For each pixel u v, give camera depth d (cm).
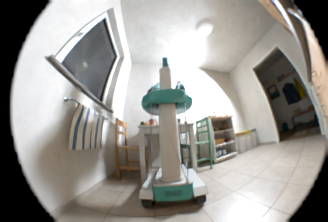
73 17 23.4
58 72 28.4
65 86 36.3
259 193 30.1
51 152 21.6
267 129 140.0
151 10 98.3
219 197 44.5
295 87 119.2
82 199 29.6
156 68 219.4
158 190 45.9
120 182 76.9
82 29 42.2
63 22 18.3
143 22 117.5
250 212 19.8
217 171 95.9
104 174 73.4
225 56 200.9
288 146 69.0
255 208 20.5
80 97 53.4
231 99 229.7
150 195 44.3
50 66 21.5
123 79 162.8
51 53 19.6
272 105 216.9
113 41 109.6
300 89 104.0
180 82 123.9
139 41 155.5
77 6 20.8
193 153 103.3
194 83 222.4
